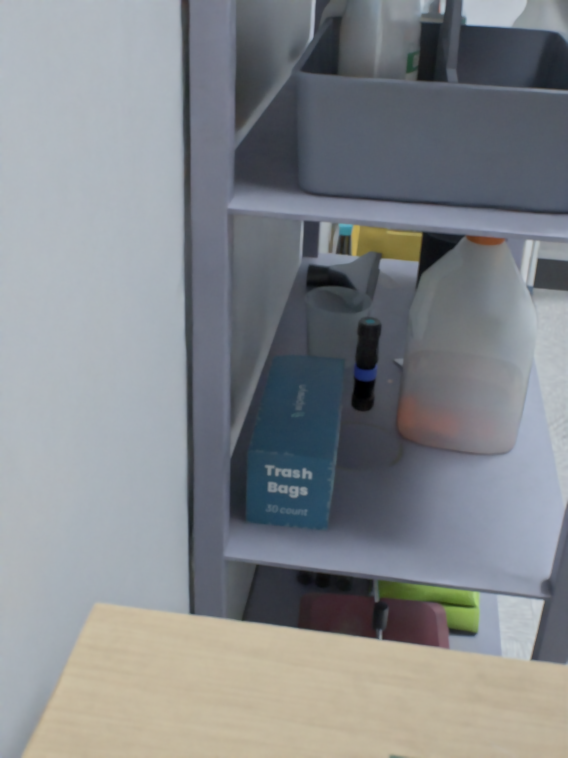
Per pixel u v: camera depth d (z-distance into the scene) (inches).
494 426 42.36
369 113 28.94
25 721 20.16
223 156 28.44
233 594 50.66
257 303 48.01
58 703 17.73
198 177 28.88
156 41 24.61
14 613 18.85
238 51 35.86
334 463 38.16
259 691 18.19
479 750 17.18
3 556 17.96
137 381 26.33
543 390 89.97
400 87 28.39
